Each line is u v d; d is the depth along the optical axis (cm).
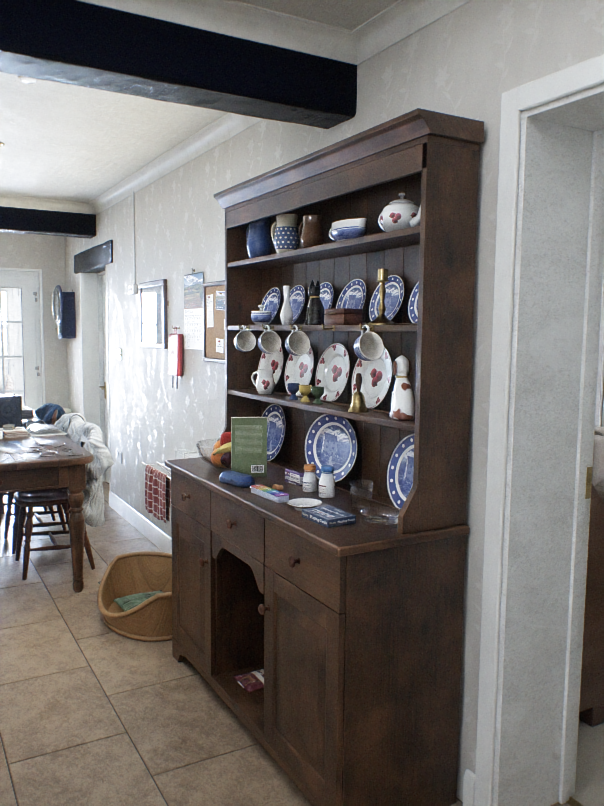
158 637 327.5
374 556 192.9
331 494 238.3
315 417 279.4
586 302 201.8
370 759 199.2
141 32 212.6
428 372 196.0
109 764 235.3
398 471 228.6
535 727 209.9
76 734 252.5
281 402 268.0
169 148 396.8
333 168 228.5
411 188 221.6
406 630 201.1
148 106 322.4
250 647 280.1
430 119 185.9
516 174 187.1
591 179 198.6
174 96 232.3
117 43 209.5
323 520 204.0
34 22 198.1
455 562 207.8
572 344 201.7
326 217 265.9
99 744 246.5
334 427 266.0
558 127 190.7
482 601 204.5
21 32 196.7
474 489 207.7
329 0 217.2
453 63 207.6
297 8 222.8
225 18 222.8
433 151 189.5
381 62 237.8
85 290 644.0
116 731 254.6
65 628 341.6
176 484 299.4
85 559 444.0
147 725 258.7
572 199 196.0
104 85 222.4
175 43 217.9
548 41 177.5
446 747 213.3
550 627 208.8
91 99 313.3
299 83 239.6
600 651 258.0
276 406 305.7
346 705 193.1
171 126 353.8
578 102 172.8
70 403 705.0
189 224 399.2
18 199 549.5
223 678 271.6
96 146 394.0
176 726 258.2
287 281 294.7
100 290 649.4
